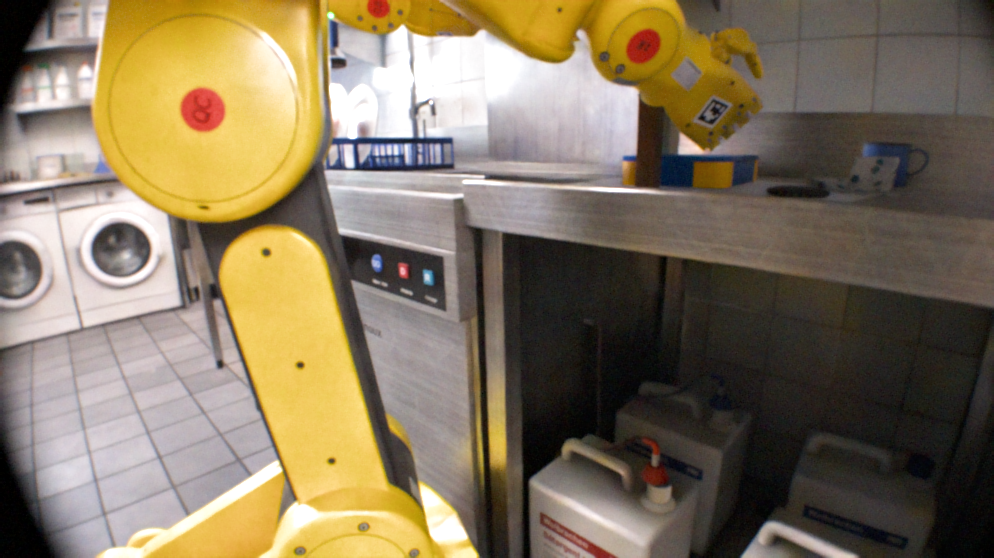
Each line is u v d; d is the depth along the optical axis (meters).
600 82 1.212
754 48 0.469
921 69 0.803
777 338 1.102
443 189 0.816
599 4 0.352
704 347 1.233
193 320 2.707
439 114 1.739
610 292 1.024
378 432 0.446
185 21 0.282
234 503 0.535
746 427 0.973
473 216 0.655
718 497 0.907
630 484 0.767
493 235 0.672
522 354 0.829
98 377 1.959
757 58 0.474
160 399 1.800
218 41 0.292
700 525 0.920
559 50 0.357
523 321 0.816
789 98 0.979
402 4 0.609
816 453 0.840
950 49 0.760
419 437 0.897
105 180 2.824
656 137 0.524
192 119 0.298
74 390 1.827
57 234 2.348
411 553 0.437
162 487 1.295
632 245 0.498
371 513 0.415
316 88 0.323
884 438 0.975
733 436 0.914
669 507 0.723
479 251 0.709
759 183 0.818
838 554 0.566
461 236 0.676
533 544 0.832
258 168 0.320
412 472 0.531
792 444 1.122
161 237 2.787
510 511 0.792
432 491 0.800
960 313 0.839
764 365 1.136
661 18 0.341
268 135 0.317
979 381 0.782
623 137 1.202
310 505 0.419
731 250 0.430
